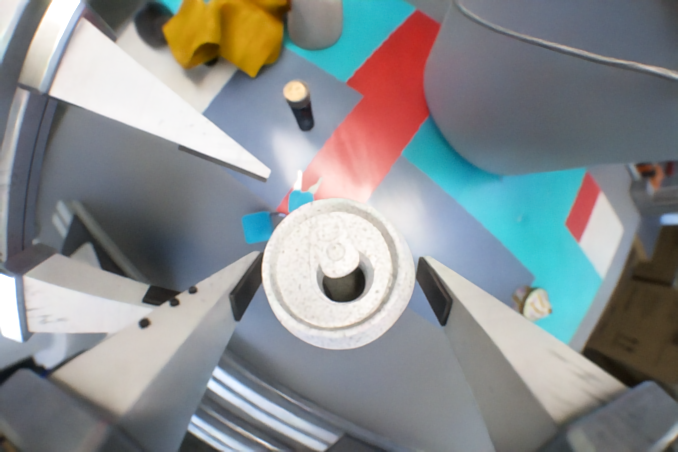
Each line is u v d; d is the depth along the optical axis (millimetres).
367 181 271
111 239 260
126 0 962
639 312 856
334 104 267
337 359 277
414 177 273
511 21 95
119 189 258
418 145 273
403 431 285
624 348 834
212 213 266
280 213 259
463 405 288
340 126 268
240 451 235
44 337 128
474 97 170
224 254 268
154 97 51
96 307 55
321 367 277
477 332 51
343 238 86
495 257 281
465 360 54
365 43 266
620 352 844
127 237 261
